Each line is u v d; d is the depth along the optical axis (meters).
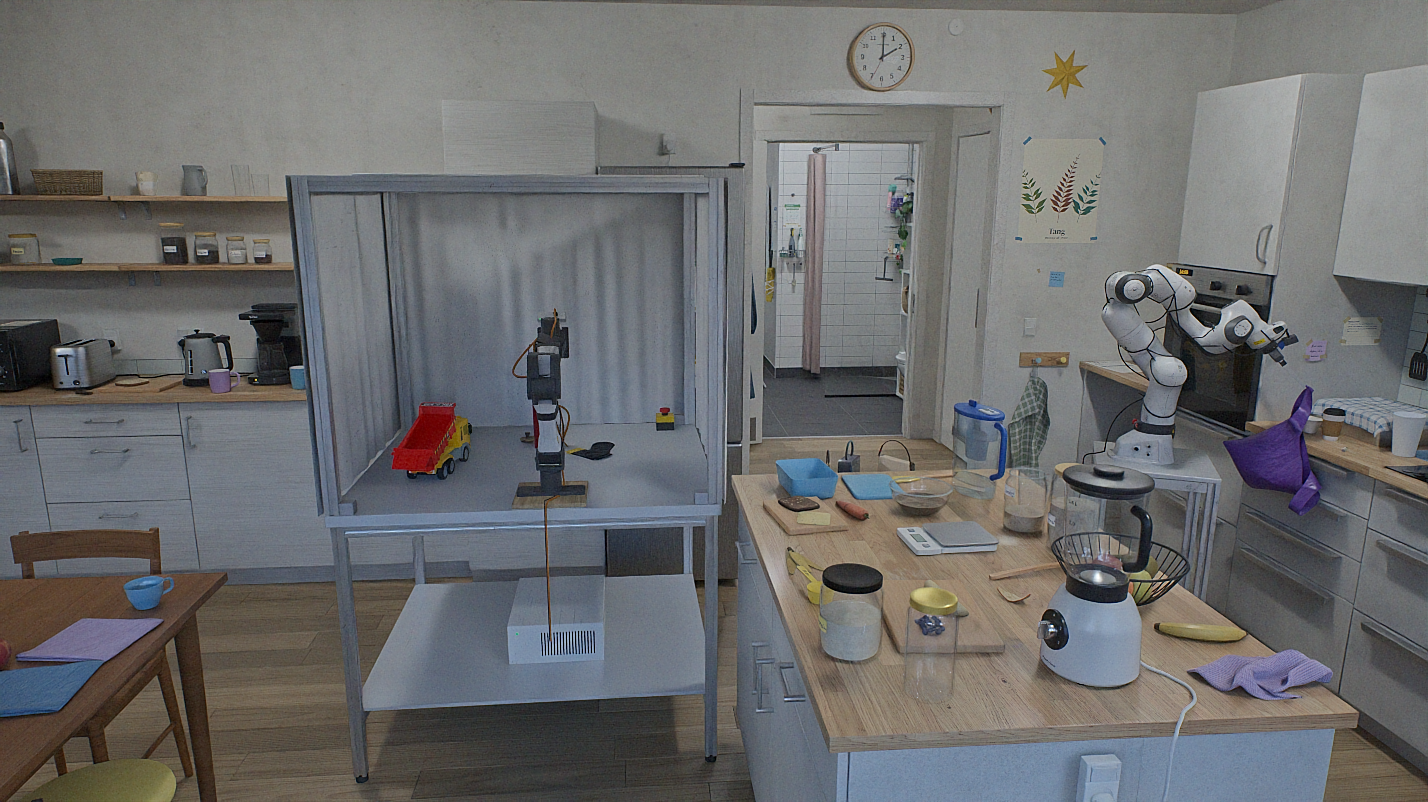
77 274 4.234
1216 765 1.571
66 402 3.866
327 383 2.511
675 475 2.967
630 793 2.747
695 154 4.356
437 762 2.895
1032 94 4.432
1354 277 3.366
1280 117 3.331
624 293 3.524
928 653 1.737
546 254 3.461
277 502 4.062
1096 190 4.566
